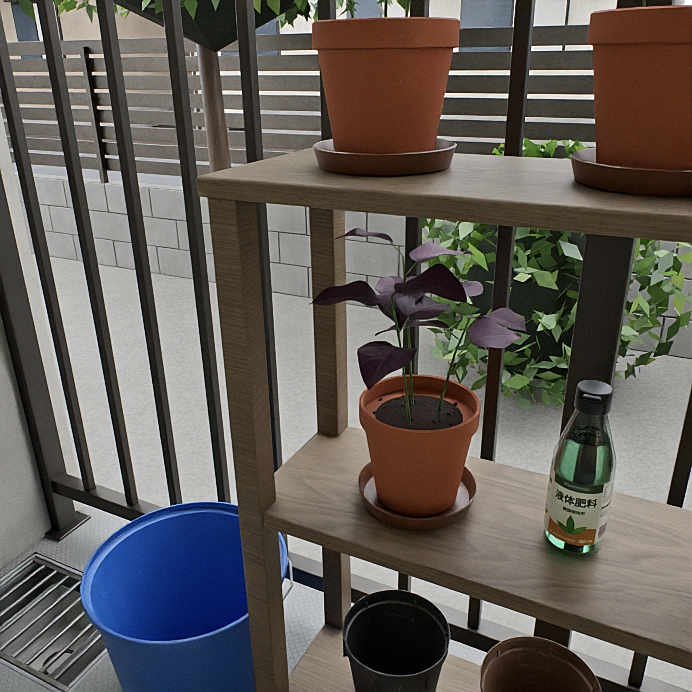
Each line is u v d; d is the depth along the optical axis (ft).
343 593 3.044
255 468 2.165
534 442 8.531
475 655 3.369
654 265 8.548
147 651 2.535
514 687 2.628
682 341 10.677
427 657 2.799
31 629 3.876
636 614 1.824
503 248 2.323
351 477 2.432
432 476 2.099
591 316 2.224
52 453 4.108
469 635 3.030
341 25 1.640
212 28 9.186
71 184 3.157
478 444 8.508
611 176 1.503
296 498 2.322
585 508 1.946
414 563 2.023
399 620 2.839
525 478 2.410
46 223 16.435
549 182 1.651
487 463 2.501
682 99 1.402
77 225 3.240
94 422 9.168
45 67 14.816
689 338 10.612
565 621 1.845
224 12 8.836
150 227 14.934
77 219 3.225
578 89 10.169
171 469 3.604
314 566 3.411
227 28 9.231
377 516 2.199
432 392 2.342
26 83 15.248
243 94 2.564
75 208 3.203
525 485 2.371
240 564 3.291
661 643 1.736
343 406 2.689
